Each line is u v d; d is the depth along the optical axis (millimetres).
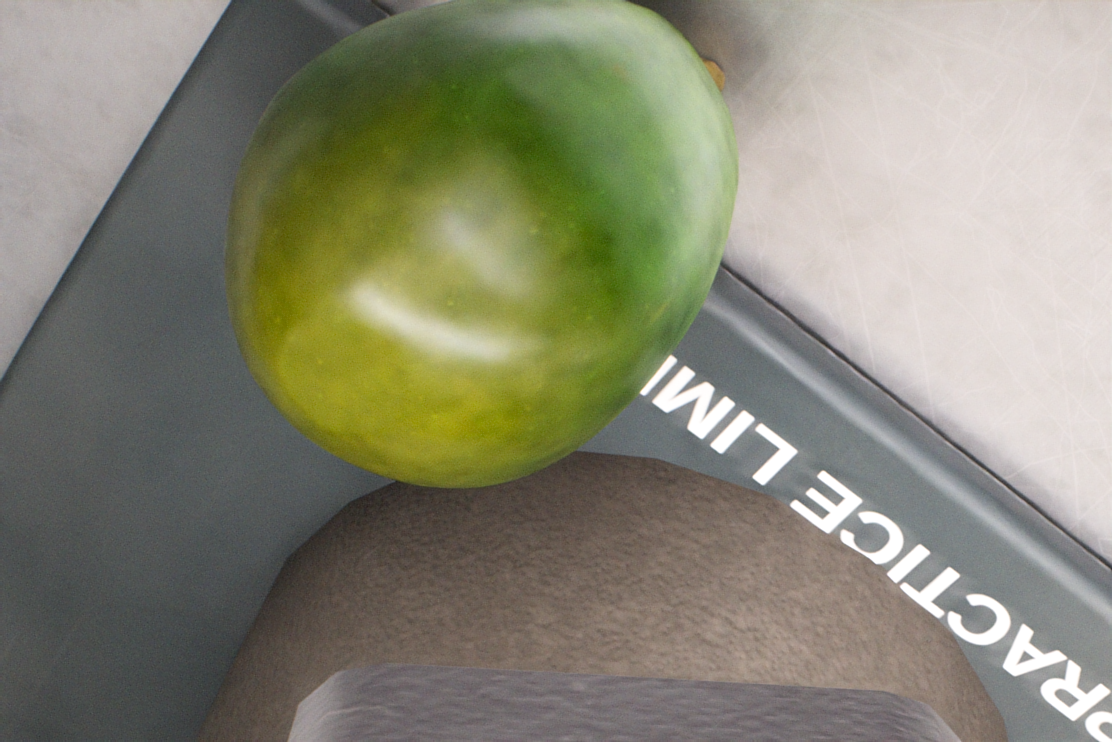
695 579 324
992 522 325
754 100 300
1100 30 282
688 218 260
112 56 318
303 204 244
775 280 317
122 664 385
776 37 293
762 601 325
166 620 376
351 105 246
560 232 246
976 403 323
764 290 319
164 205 322
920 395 324
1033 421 322
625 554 324
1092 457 324
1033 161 297
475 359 246
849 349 322
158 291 333
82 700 394
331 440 255
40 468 361
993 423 324
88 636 383
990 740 345
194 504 358
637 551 325
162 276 331
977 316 314
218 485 354
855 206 307
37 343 345
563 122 247
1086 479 326
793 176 306
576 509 328
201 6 309
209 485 355
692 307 265
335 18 297
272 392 254
